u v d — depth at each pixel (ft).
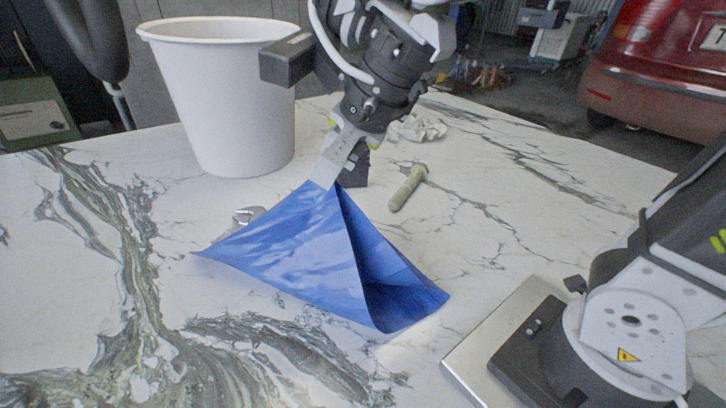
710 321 0.708
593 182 2.271
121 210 1.754
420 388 1.073
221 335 1.191
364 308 1.154
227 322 1.235
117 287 1.341
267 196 1.931
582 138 8.893
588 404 0.901
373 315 1.288
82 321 1.208
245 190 1.971
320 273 1.247
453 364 1.086
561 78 14.565
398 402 1.034
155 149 2.342
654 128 6.042
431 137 2.646
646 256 0.676
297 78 0.892
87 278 1.371
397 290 1.399
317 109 3.190
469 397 1.035
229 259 1.330
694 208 0.606
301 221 1.292
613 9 12.314
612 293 0.755
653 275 0.698
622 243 0.860
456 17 17.350
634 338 0.774
